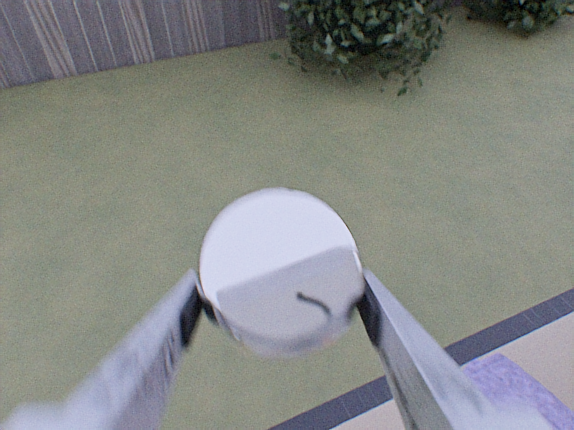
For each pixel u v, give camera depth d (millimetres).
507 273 1793
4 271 1856
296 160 2419
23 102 2995
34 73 3184
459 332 1593
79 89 3126
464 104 2851
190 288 141
